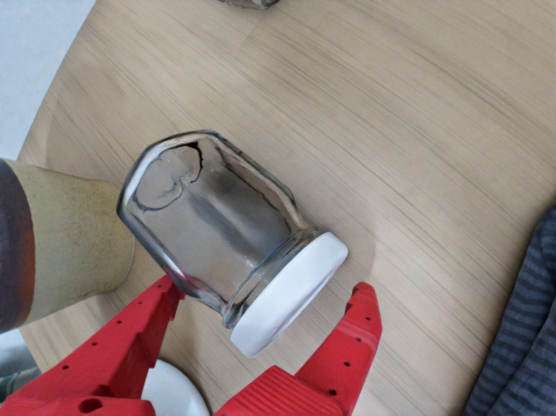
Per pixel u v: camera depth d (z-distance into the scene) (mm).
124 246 161
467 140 108
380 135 120
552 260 92
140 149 167
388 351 118
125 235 162
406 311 116
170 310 106
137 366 82
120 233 159
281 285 83
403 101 116
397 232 118
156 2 165
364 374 75
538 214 99
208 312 150
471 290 107
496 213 104
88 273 141
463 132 108
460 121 109
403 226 117
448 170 111
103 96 180
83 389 62
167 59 161
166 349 161
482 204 106
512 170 102
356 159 124
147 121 165
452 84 109
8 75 180
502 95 103
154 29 165
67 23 187
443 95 111
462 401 107
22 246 105
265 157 139
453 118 110
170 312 107
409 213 116
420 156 114
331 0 127
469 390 106
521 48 99
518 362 89
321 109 129
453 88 109
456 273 109
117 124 175
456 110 109
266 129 138
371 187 121
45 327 207
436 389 111
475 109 106
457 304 109
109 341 79
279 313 81
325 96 128
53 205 123
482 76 105
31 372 396
